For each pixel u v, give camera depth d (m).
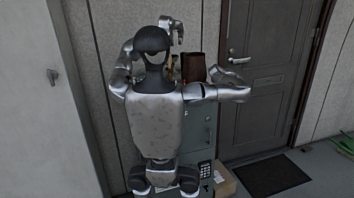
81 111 1.072
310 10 1.495
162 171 0.879
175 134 0.768
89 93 1.251
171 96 0.702
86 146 1.086
